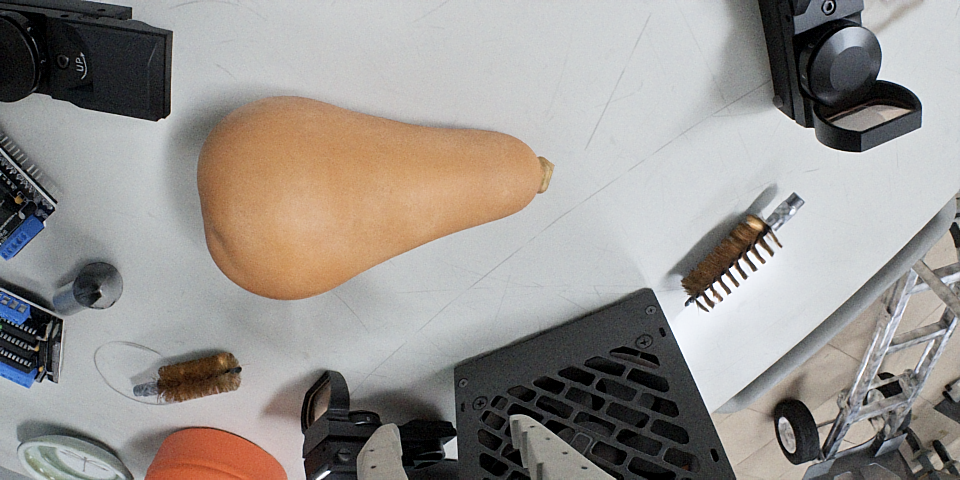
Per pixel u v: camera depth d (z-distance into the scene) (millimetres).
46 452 310
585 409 219
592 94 190
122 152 189
